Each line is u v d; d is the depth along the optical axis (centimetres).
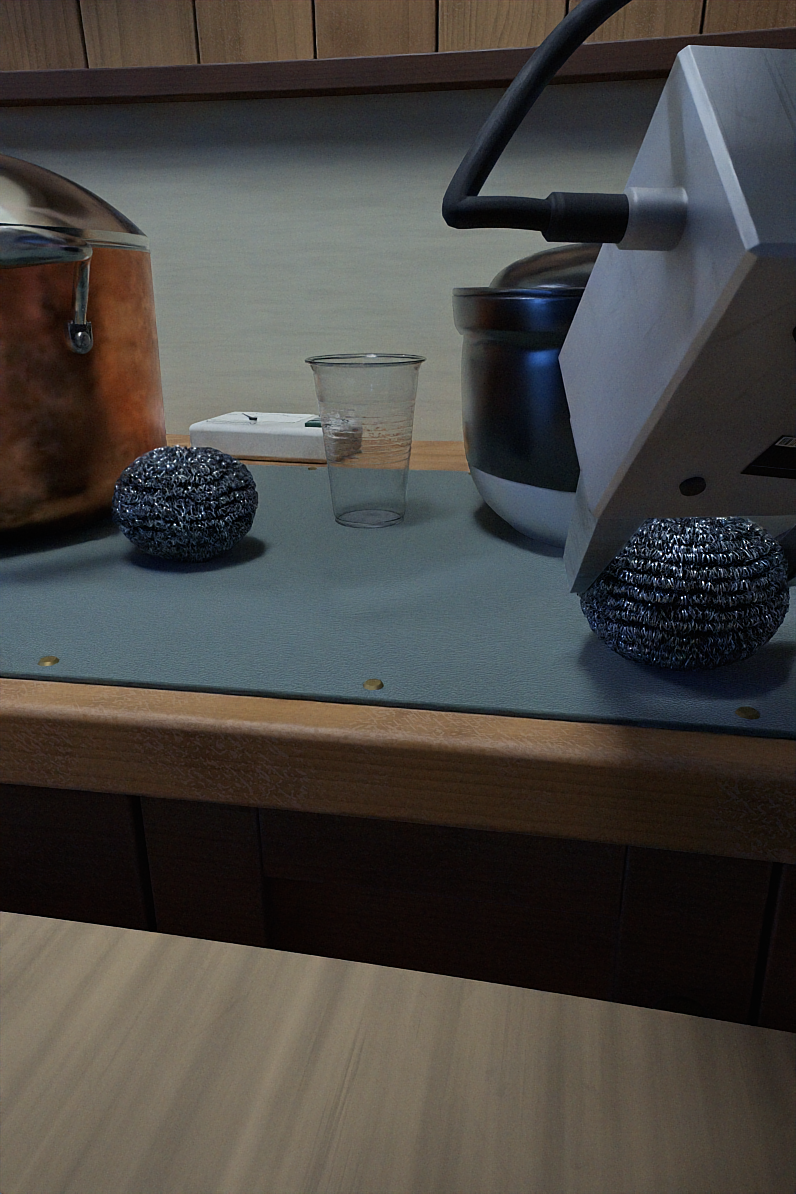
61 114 74.6
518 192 70.2
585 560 27.1
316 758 27.5
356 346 76.9
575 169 68.9
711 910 30.4
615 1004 24.0
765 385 16.8
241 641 33.4
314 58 68.1
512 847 31.0
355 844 32.2
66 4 69.9
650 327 17.5
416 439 78.9
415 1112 21.0
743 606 27.6
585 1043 22.8
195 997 24.3
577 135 68.0
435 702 28.4
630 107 66.8
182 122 73.0
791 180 14.5
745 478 20.0
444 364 76.1
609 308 19.7
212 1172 19.7
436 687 29.4
